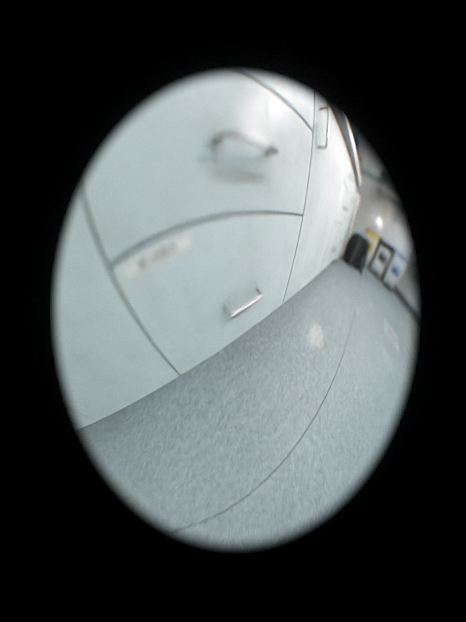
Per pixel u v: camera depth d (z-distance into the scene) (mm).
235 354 524
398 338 416
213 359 509
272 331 595
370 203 946
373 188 748
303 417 340
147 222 120
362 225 1301
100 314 118
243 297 345
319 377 426
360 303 721
